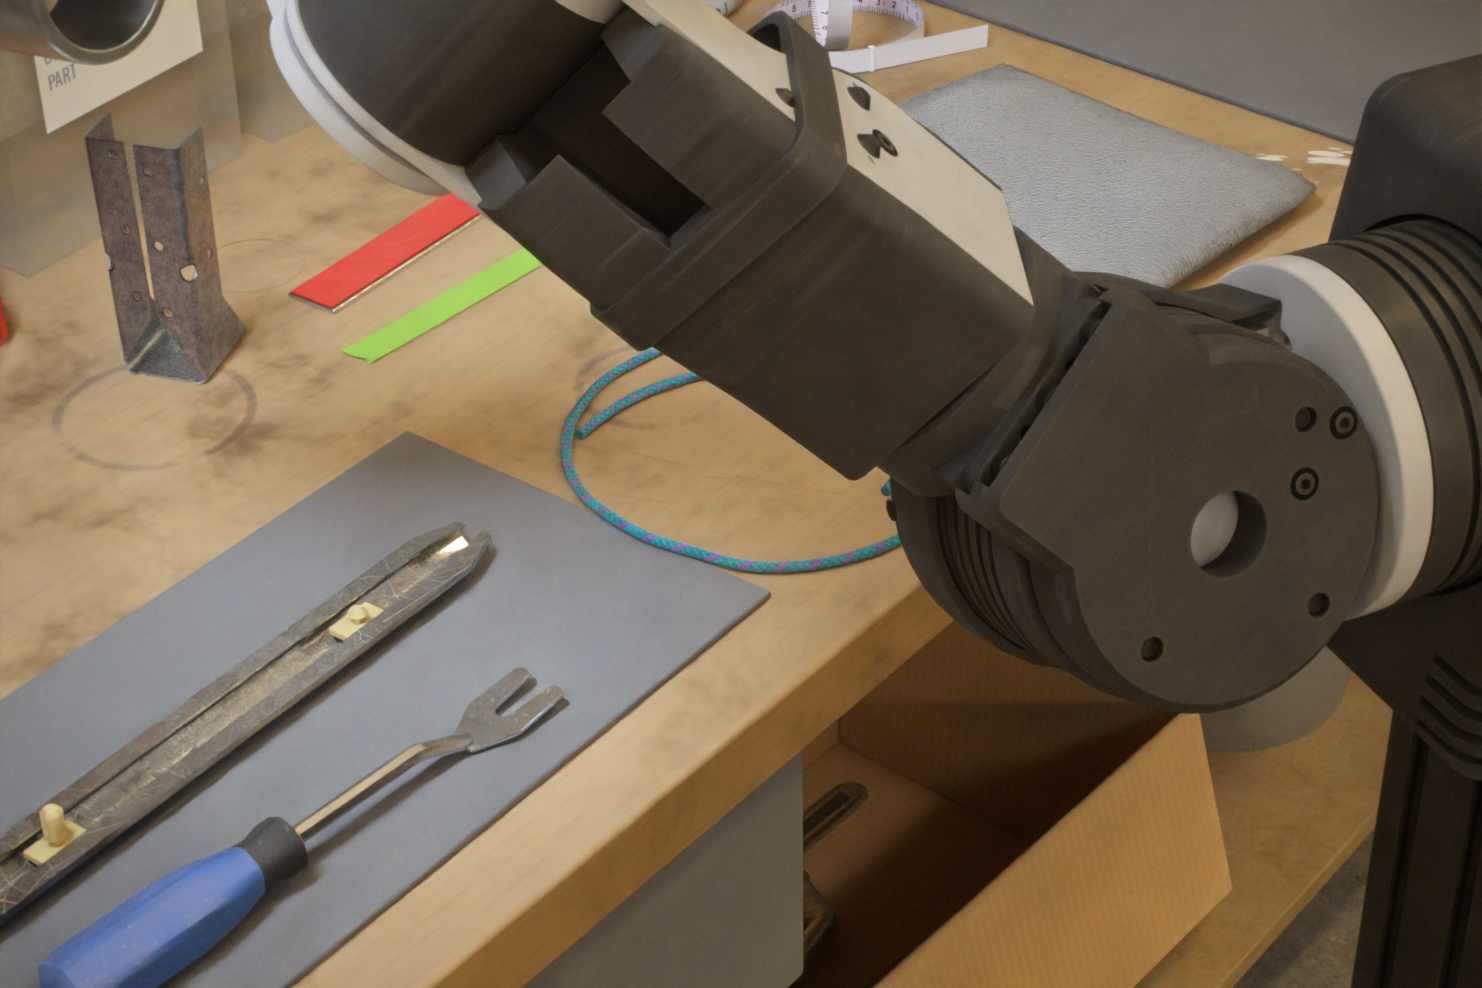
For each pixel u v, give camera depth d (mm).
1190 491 685
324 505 1198
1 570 1170
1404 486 707
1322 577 707
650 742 1073
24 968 973
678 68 610
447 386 1279
